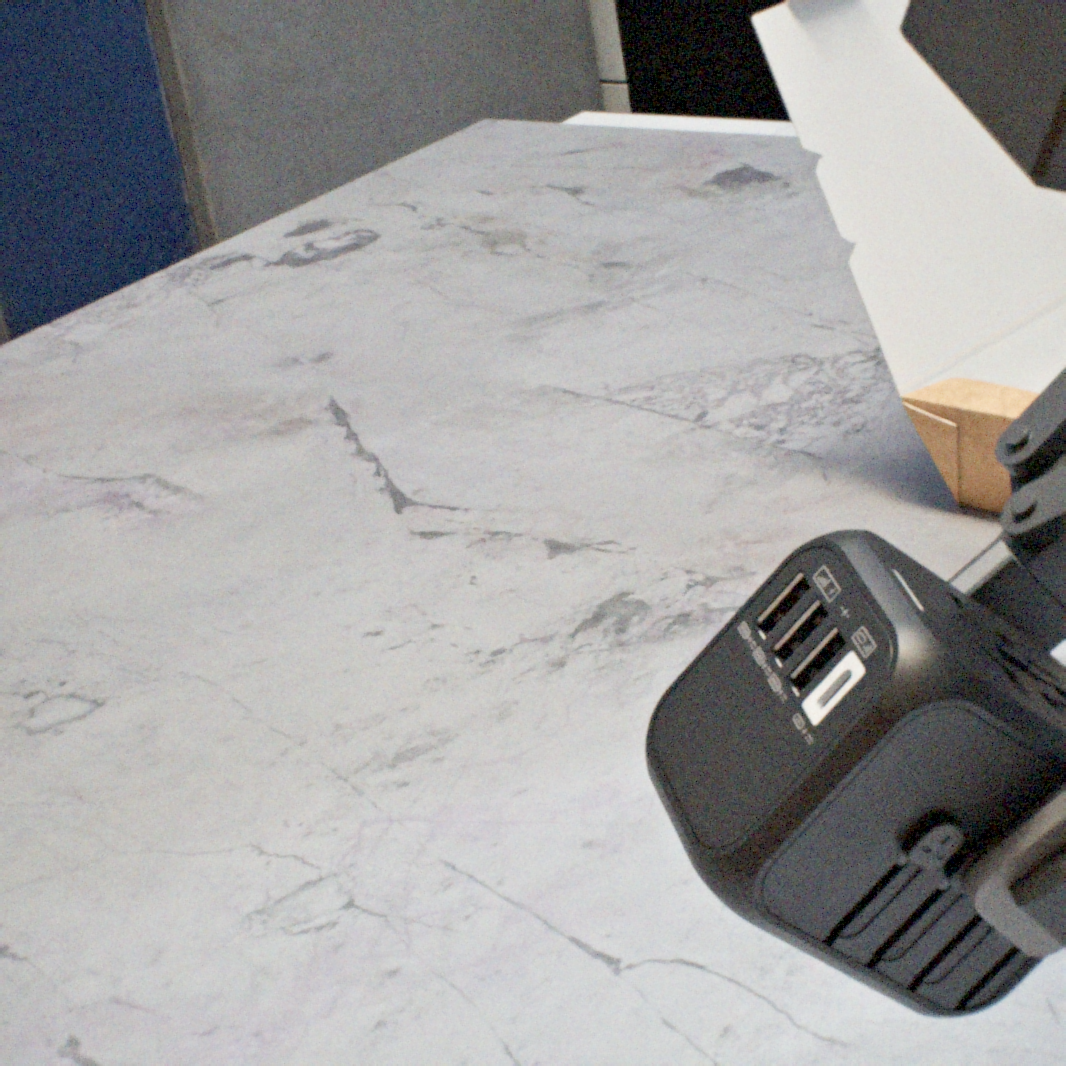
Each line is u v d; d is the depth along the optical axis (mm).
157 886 734
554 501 945
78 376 1169
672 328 1097
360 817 751
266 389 1110
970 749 404
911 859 409
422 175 1388
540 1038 634
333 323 1179
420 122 1861
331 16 1777
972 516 873
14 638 910
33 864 757
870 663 403
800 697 413
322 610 889
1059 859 404
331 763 785
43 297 1896
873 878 414
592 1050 626
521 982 658
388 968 675
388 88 1830
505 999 653
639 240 1219
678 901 682
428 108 1865
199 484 1019
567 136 1413
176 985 684
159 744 816
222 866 738
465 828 735
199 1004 674
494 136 1439
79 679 870
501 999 653
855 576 416
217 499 1001
